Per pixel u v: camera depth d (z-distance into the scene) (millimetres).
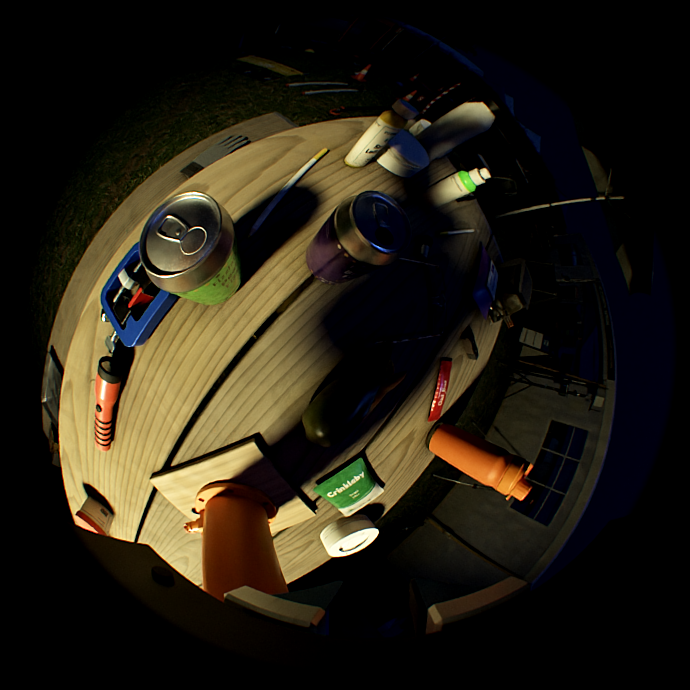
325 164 194
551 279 909
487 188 1967
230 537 105
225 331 177
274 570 90
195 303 158
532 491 905
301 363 220
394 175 247
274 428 212
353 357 250
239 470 183
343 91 708
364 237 112
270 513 195
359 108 812
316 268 182
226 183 144
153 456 134
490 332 443
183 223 63
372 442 287
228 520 126
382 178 238
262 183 165
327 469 253
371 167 226
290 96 550
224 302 173
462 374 385
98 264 174
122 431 110
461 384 389
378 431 295
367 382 203
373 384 203
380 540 1630
